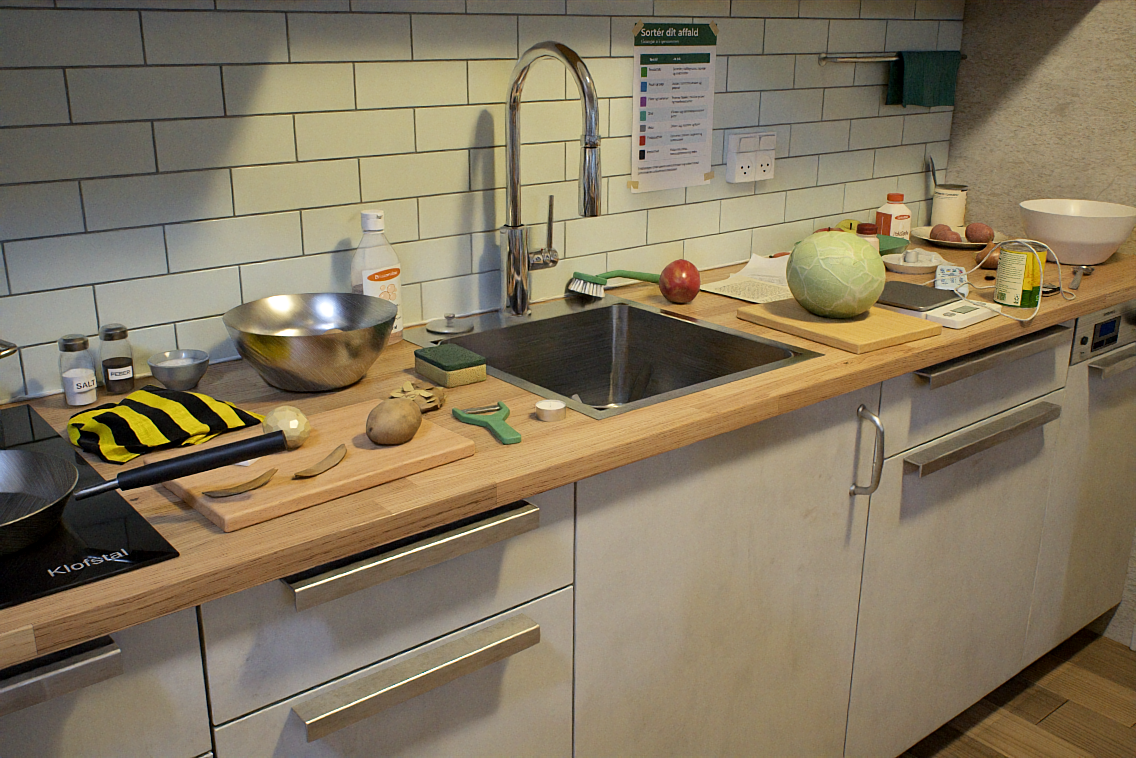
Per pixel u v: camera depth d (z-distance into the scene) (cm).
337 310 154.4
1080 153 235.1
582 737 137.0
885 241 233.5
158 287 145.9
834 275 164.4
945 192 250.1
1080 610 232.6
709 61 200.9
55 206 135.2
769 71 212.1
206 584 95.1
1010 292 185.0
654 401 138.2
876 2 227.8
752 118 212.3
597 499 127.9
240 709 103.5
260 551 98.6
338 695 109.1
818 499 157.8
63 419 131.6
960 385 175.9
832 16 220.0
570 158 185.7
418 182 167.7
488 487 113.3
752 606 153.8
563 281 191.6
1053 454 204.8
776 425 146.8
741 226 218.1
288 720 107.4
